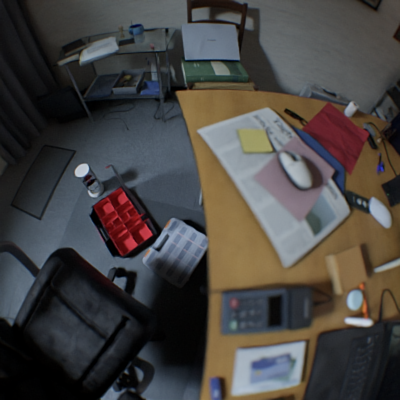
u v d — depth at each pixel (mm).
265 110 513
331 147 479
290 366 267
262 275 357
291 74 1287
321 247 374
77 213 1195
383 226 385
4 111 1081
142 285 1027
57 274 586
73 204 1220
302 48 1039
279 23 911
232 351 299
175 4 905
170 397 756
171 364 846
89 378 444
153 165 1329
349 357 250
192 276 1047
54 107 1274
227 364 288
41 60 1125
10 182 1305
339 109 572
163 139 1419
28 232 1137
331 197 399
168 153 1368
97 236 1136
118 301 581
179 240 1084
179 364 846
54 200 1233
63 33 1045
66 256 641
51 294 554
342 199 396
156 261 1029
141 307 614
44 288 569
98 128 1487
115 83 1262
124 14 971
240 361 281
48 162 1360
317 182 413
